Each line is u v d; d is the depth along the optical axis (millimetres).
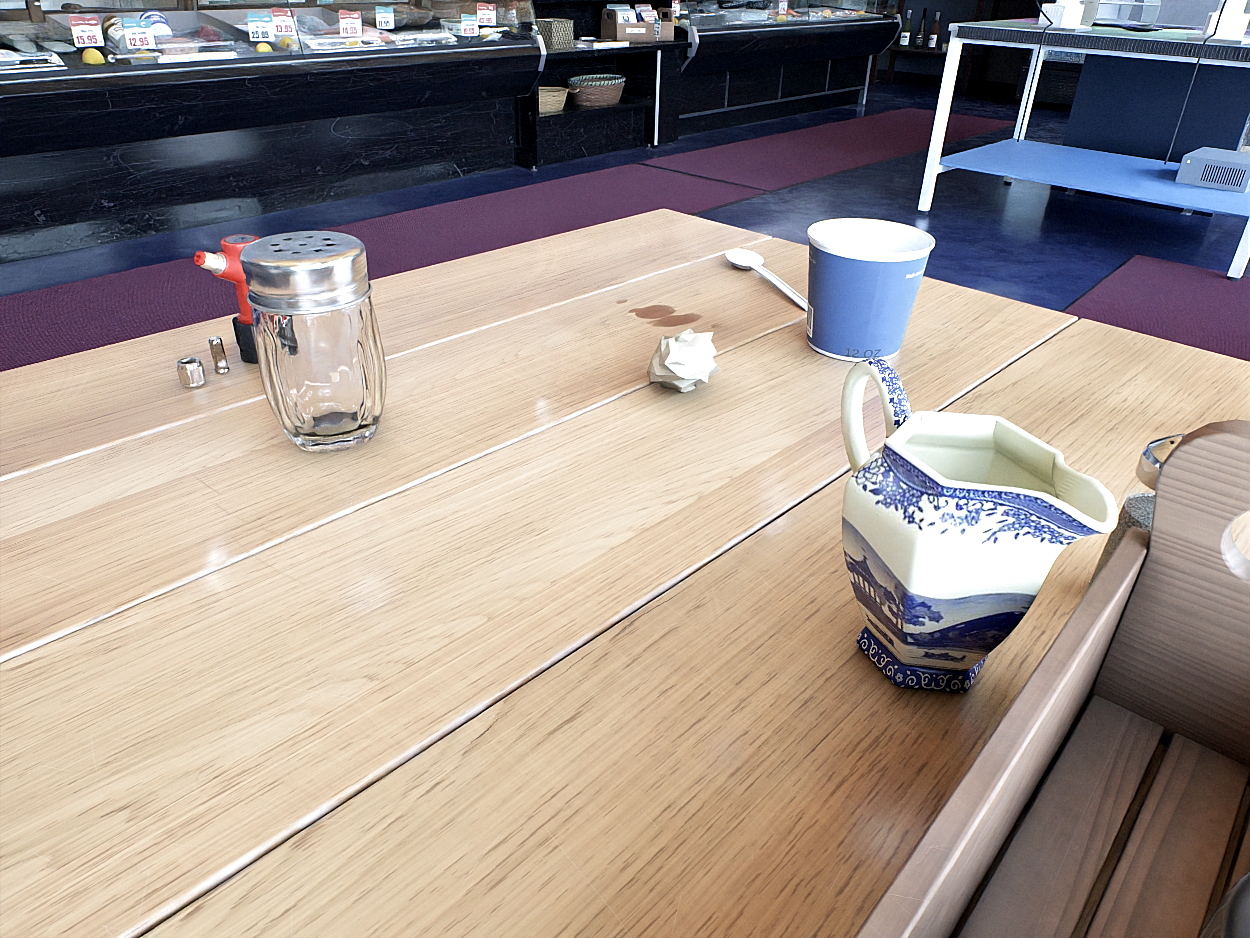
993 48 7572
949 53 3631
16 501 458
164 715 334
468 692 348
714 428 546
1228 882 275
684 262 839
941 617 319
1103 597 285
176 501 461
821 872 283
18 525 439
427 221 3660
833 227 661
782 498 478
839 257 602
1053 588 414
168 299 2796
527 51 4107
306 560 420
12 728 326
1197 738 322
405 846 288
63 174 3074
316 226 3580
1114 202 4273
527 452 515
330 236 482
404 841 289
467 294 747
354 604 392
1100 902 267
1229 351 2626
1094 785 304
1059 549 291
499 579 411
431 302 728
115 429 527
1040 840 285
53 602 389
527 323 692
